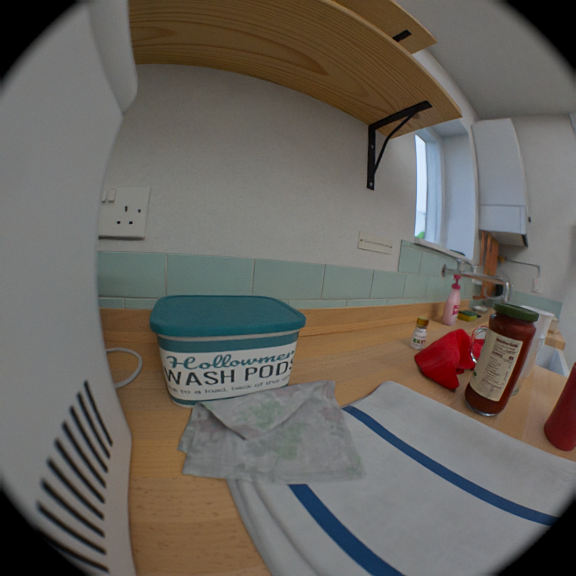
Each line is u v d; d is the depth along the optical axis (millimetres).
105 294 265
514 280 900
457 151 847
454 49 412
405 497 93
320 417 195
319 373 299
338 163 413
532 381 205
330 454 145
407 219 544
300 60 241
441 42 411
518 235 673
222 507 88
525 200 579
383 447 153
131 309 286
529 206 741
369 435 171
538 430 97
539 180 618
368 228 481
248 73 280
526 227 602
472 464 102
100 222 239
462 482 87
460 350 326
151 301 304
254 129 325
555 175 482
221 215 336
